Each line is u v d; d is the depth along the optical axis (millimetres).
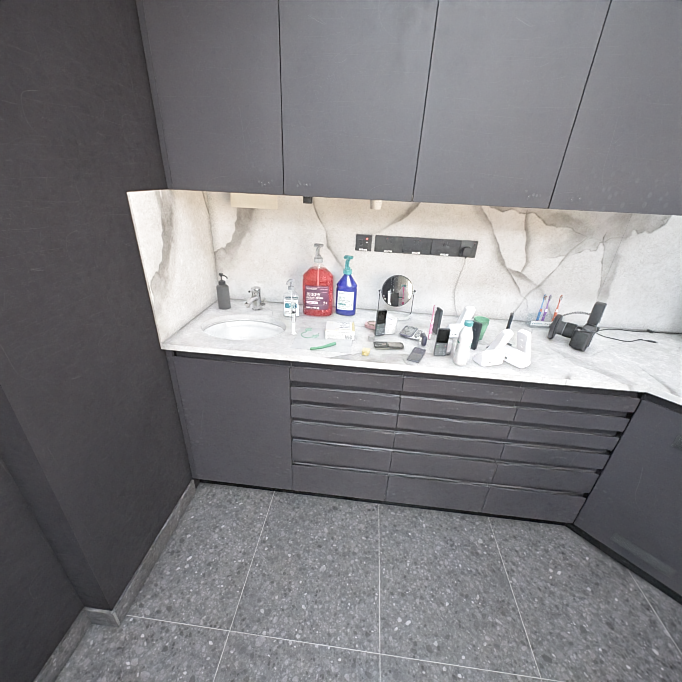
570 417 1442
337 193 1365
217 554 1610
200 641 1311
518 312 1859
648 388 1322
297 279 1908
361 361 1404
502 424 1531
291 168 1342
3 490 970
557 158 1234
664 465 1364
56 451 1002
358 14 1115
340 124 1258
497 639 1356
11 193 818
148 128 1282
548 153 1230
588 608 1469
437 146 1257
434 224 1703
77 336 1042
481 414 1483
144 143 1267
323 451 1680
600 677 1264
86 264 1052
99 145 1064
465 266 1779
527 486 1683
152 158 1319
